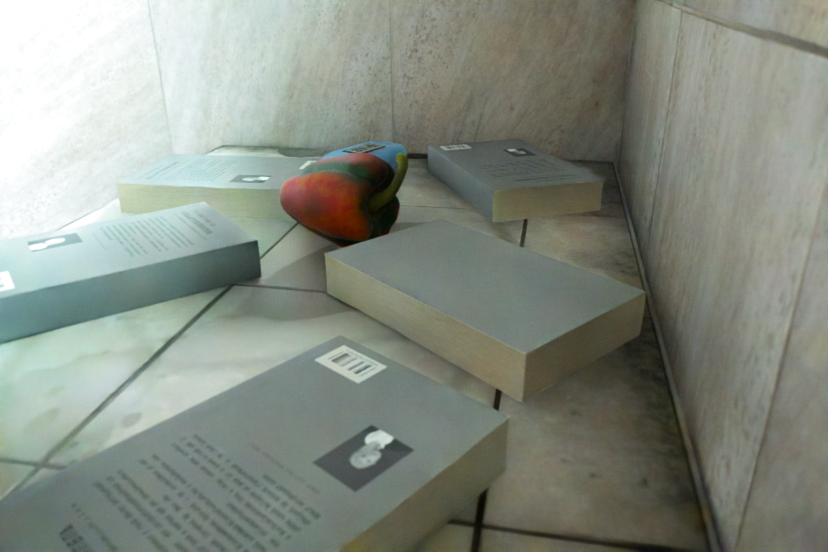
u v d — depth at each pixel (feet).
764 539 0.740
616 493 0.956
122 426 1.104
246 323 1.426
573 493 0.956
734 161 0.975
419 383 1.037
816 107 0.687
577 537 0.887
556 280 1.378
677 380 1.246
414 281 1.378
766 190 0.823
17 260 1.491
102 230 1.662
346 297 1.498
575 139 2.625
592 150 2.629
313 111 2.784
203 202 1.862
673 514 0.919
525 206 1.995
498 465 0.975
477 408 0.977
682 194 1.331
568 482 0.977
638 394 1.178
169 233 1.640
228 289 1.587
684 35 1.443
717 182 1.063
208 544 0.748
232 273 1.588
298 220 1.756
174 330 1.400
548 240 1.853
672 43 1.580
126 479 0.845
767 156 0.829
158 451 0.894
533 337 1.164
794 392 0.686
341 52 2.665
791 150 0.748
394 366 1.082
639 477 0.986
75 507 0.801
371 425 0.942
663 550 0.867
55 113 3.017
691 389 1.131
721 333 0.973
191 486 0.832
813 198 0.676
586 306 1.271
